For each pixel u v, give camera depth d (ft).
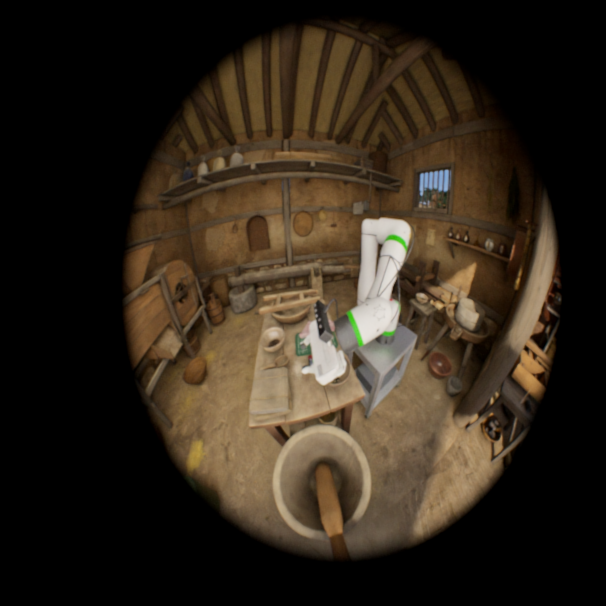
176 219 3.979
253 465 1.684
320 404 1.627
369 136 6.994
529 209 1.538
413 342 2.934
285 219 7.787
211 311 5.034
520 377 1.193
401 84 3.438
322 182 7.885
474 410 1.865
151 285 1.683
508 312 2.759
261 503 1.087
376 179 7.477
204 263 6.381
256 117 4.426
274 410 1.314
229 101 2.906
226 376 3.406
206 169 3.499
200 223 5.530
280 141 5.957
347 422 2.278
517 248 1.422
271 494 1.306
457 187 4.151
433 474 1.518
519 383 1.185
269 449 2.096
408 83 3.050
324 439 1.438
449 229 5.038
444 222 5.225
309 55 2.445
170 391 1.988
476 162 2.977
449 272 5.374
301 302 3.031
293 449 1.220
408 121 4.835
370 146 7.991
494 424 1.570
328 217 8.855
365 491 0.822
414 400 3.206
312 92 4.185
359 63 2.993
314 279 7.602
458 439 1.936
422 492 1.285
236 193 6.065
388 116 5.442
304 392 1.758
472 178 3.374
